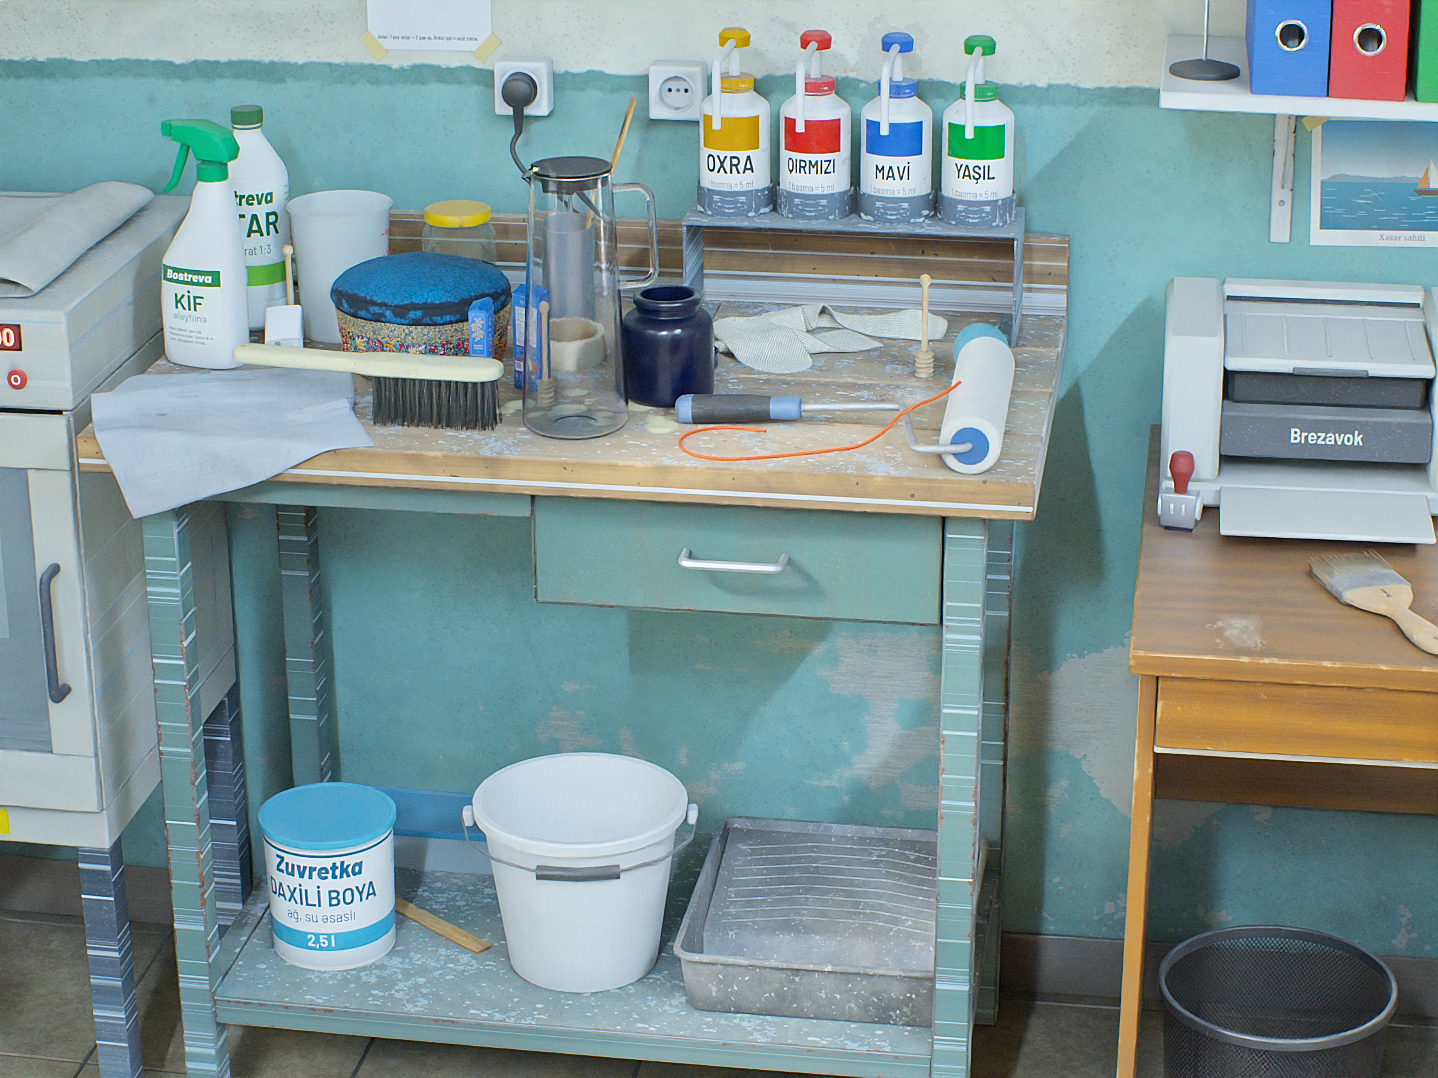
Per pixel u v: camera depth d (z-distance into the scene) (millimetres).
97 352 3294
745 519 3083
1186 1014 3205
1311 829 3709
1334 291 3381
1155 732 3011
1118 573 3634
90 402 3282
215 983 3399
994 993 3747
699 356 3182
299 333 3352
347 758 3892
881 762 3772
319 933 3429
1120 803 3739
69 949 3953
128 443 3117
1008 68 3442
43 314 3197
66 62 3623
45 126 3656
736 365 3329
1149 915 3786
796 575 3096
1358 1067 3354
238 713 3869
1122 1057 3116
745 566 3062
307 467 3099
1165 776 3651
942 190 3375
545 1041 3344
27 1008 3808
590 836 3528
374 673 3843
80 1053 3706
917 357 3283
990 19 3426
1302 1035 3731
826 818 3811
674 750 3812
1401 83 3084
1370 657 2907
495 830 3333
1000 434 2994
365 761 3889
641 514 3100
